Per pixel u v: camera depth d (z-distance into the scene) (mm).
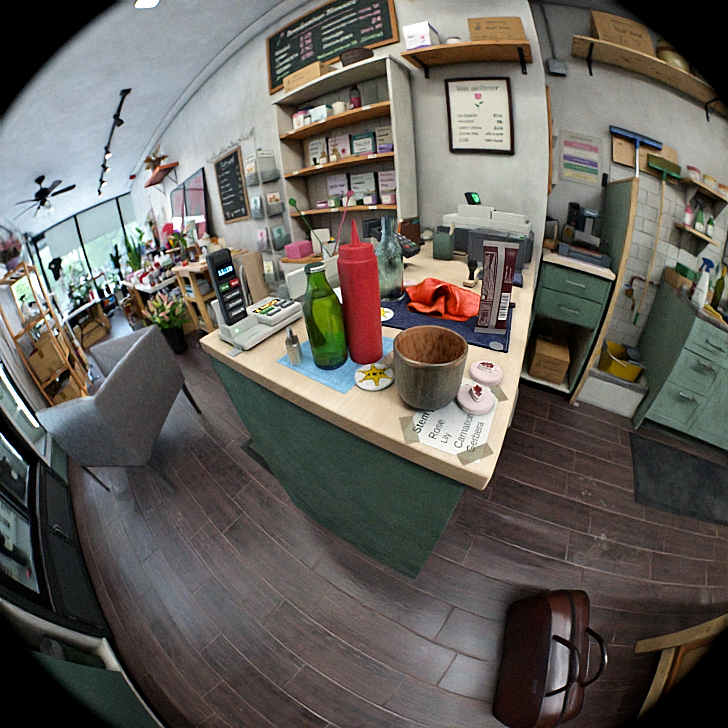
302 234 1727
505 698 288
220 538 944
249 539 956
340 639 618
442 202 1230
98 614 397
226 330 467
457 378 274
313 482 599
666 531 577
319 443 426
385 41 698
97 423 731
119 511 958
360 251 298
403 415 312
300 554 911
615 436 1147
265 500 1125
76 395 1508
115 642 345
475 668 460
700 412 745
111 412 774
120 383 863
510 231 824
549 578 679
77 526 781
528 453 1204
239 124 1514
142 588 646
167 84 1039
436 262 848
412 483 328
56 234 2740
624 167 822
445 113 903
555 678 236
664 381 909
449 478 276
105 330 3556
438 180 1165
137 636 432
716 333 549
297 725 290
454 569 813
